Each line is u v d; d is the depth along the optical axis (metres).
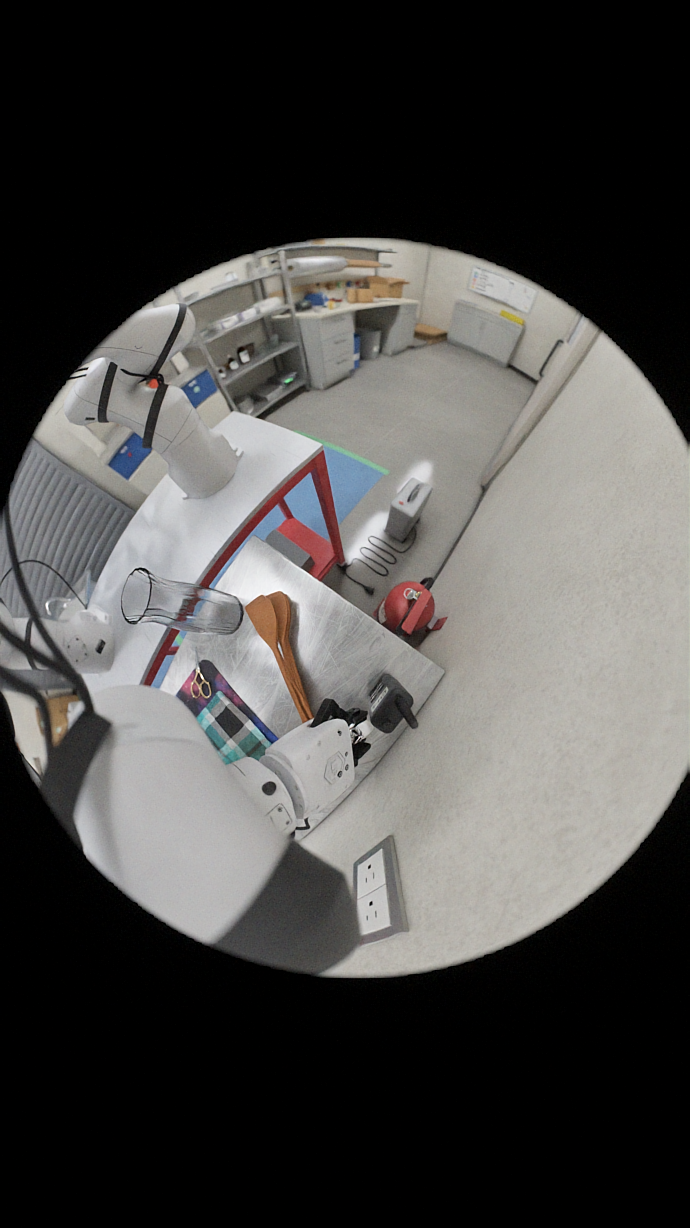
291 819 0.126
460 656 0.342
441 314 1.408
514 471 0.714
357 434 1.392
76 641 0.228
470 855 0.083
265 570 0.380
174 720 0.076
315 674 0.352
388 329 1.286
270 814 0.115
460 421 1.432
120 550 0.369
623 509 0.110
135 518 0.381
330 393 1.497
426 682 0.348
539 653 0.172
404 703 0.214
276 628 0.319
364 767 0.327
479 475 1.332
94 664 0.276
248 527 0.394
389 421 1.417
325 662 0.355
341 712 0.266
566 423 0.316
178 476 0.309
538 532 0.297
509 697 0.177
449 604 0.604
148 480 0.830
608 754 0.056
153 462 0.787
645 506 0.078
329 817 0.305
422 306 1.376
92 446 0.445
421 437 1.387
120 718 0.053
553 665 0.145
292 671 0.330
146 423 0.168
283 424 1.431
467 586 0.540
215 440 0.306
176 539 0.365
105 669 0.310
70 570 0.775
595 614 0.121
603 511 0.144
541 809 0.072
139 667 0.326
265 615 0.324
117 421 0.131
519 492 0.513
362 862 0.145
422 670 0.351
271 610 0.323
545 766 0.093
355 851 0.175
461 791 0.144
